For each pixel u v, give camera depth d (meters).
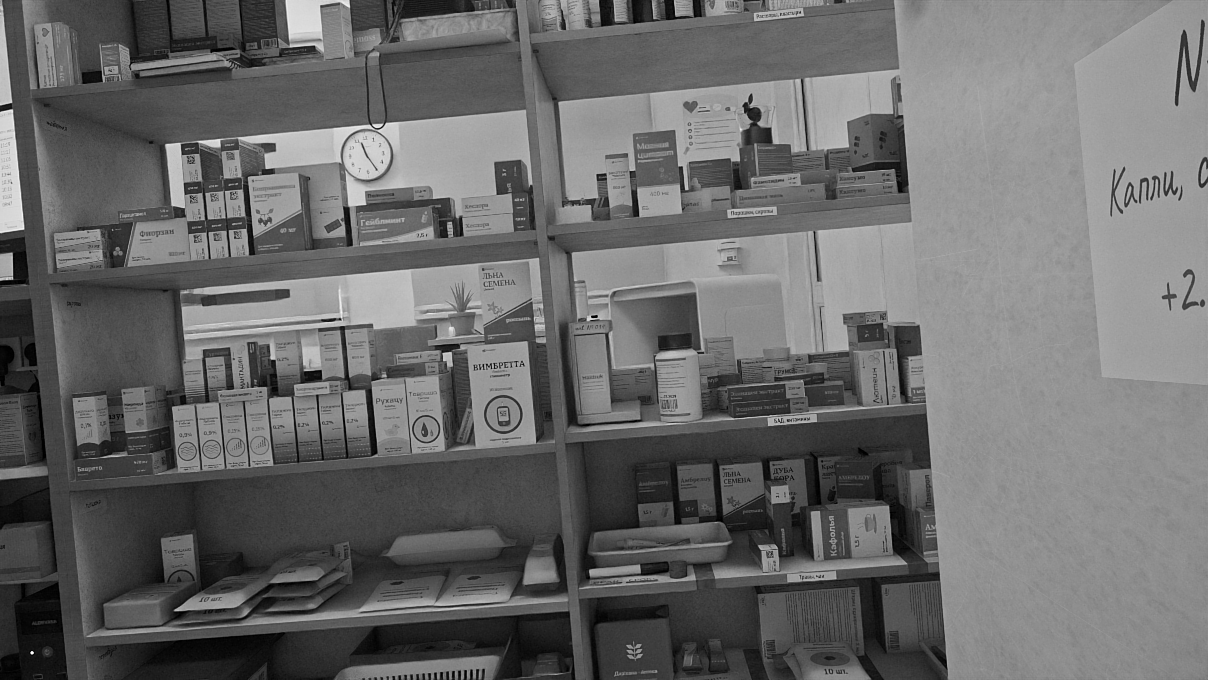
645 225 1.527
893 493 1.837
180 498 1.938
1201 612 0.269
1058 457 0.355
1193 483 0.268
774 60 1.761
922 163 0.488
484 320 1.552
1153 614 0.296
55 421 1.570
